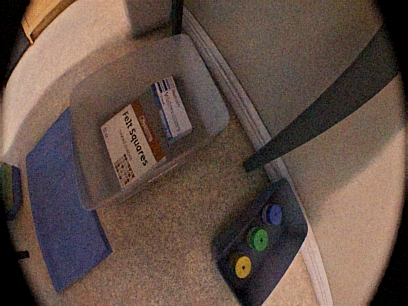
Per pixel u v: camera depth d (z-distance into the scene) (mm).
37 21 368
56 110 407
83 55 502
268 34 306
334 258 300
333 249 302
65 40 507
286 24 252
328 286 330
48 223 286
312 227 382
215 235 421
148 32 598
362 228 191
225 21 414
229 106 560
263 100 418
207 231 420
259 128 470
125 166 382
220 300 363
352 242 225
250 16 326
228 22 405
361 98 111
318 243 367
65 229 308
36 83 401
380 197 135
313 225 376
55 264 249
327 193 299
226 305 360
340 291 266
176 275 366
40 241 237
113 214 376
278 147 312
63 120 399
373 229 152
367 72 89
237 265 341
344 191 243
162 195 424
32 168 301
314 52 222
